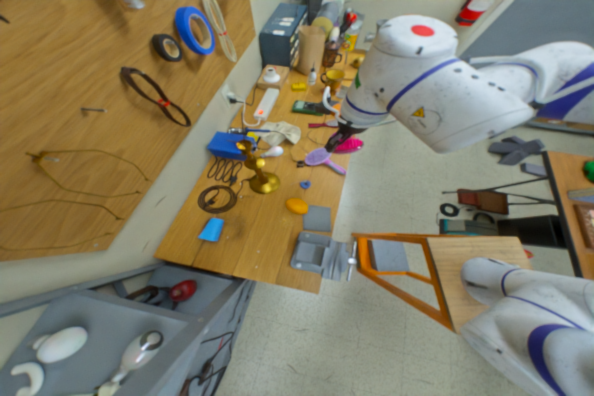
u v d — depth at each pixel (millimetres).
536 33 1470
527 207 1635
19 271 341
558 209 871
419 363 1203
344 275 1414
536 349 331
